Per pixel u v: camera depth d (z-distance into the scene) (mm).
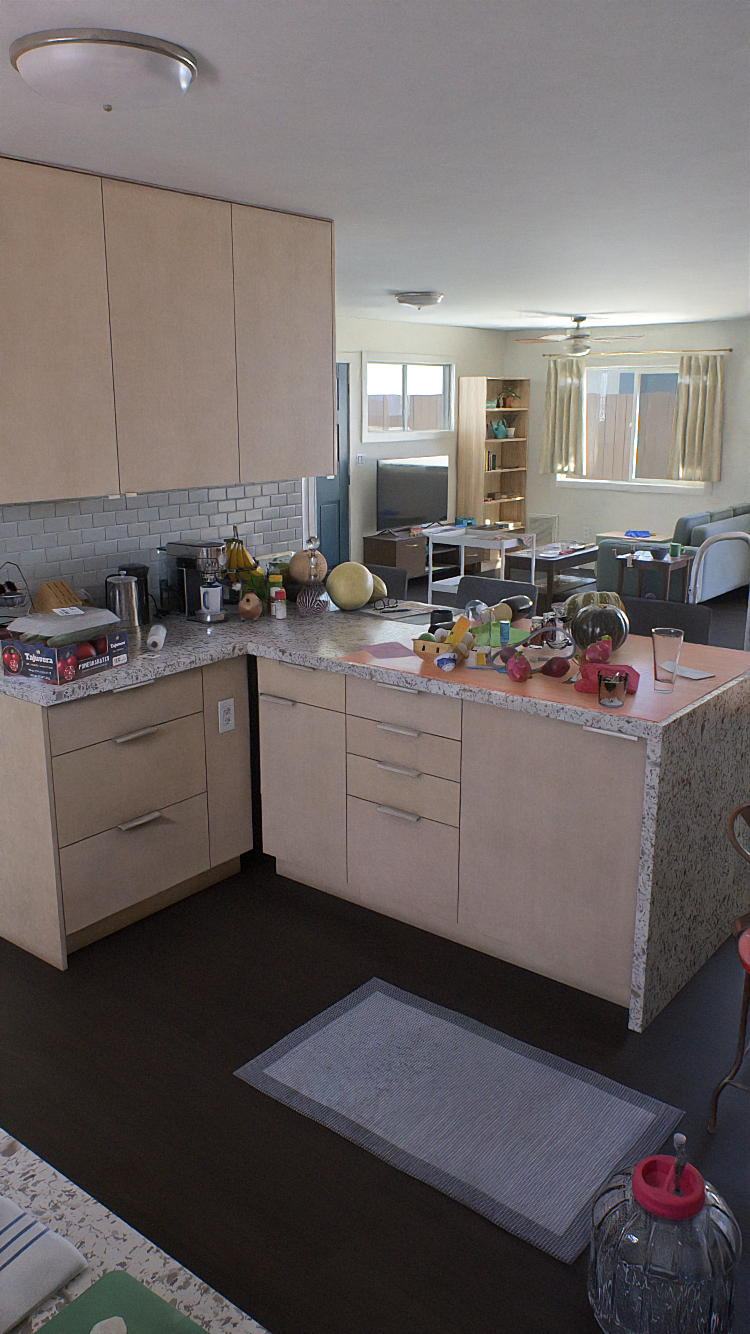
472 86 2343
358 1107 2601
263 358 3894
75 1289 991
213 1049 2840
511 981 3170
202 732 3549
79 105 2238
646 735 2723
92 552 3804
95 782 3219
